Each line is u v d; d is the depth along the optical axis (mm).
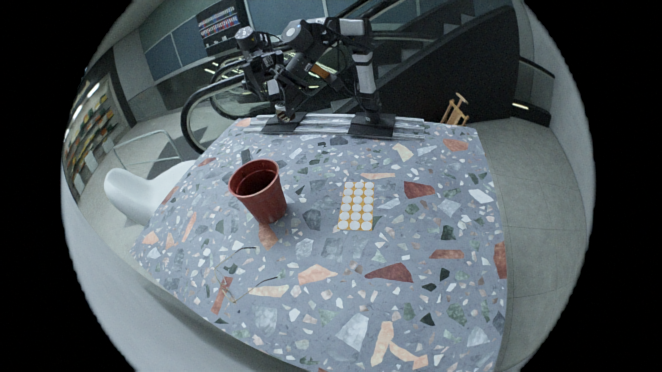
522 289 937
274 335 443
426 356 349
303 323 460
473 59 1719
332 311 474
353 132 939
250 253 624
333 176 802
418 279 491
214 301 518
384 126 923
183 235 708
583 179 1046
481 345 318
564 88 1225
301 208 720
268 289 535
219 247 653
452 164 748
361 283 514
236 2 3372
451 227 573
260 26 4009
